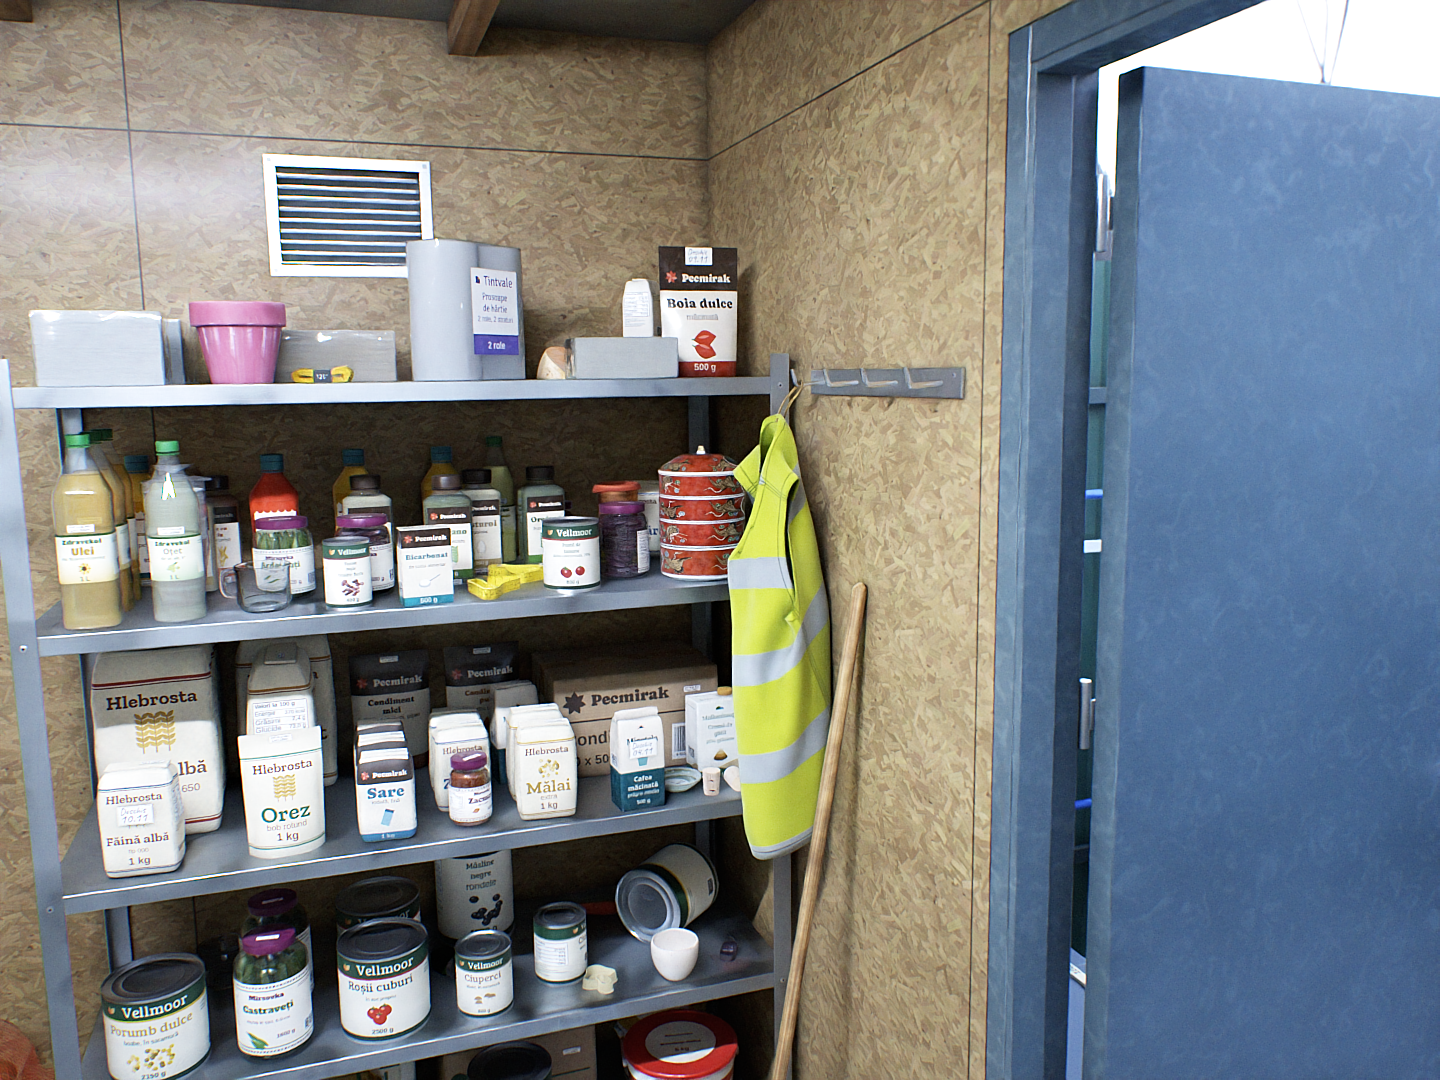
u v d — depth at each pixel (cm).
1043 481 135.3
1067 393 136.5
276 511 197.4
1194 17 108.4
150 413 206.6
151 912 218.0
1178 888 146.5
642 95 228.6
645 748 197.5
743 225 217.5
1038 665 138.6
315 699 199.5
